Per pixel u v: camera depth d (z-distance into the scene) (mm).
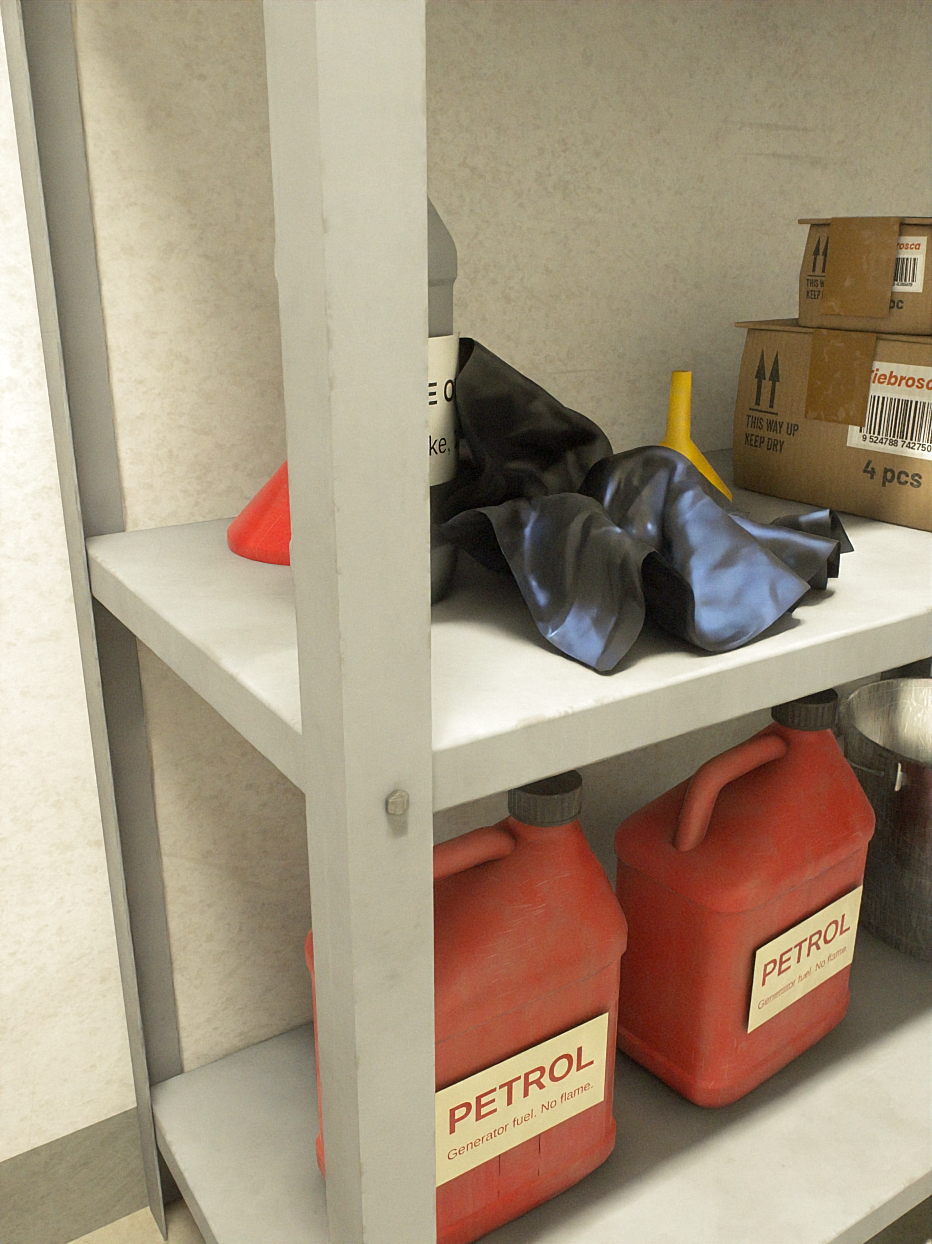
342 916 422
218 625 543
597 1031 705
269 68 344
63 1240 848
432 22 732
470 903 671
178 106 661
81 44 623
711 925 760
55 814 746
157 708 765
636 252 879
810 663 531
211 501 743
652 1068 833
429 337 521
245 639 525
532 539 536
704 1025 787
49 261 610
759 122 910
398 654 393
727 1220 730
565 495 529
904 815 946
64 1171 831
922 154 1028
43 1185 824
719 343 956
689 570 535
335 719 393
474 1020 641
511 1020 661
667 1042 818
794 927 792
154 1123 816
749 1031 791
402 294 353
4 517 674
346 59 322
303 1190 751
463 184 778
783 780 807
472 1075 656
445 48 742
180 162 671
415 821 419
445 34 740
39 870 752
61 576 703
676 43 843
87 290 657
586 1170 744
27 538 685
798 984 820
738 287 949
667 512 558
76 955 785
